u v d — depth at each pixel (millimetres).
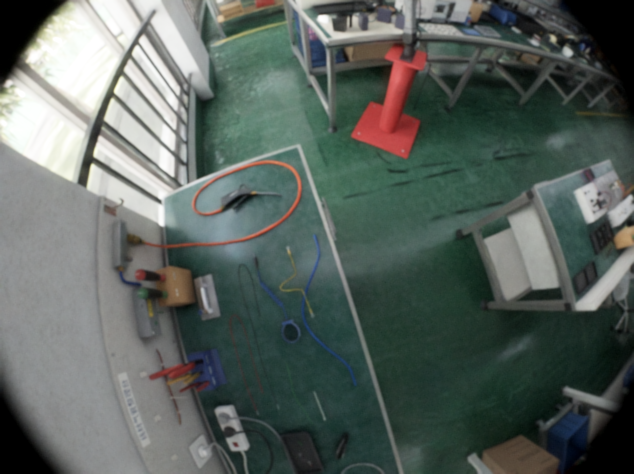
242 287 666
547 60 1479
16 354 147
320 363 596
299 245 683
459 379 1163
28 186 234
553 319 1155
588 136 1524
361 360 589
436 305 1303
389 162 1565
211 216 732
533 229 776
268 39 2148
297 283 657
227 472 522
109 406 297
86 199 412
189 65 1467
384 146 1588
